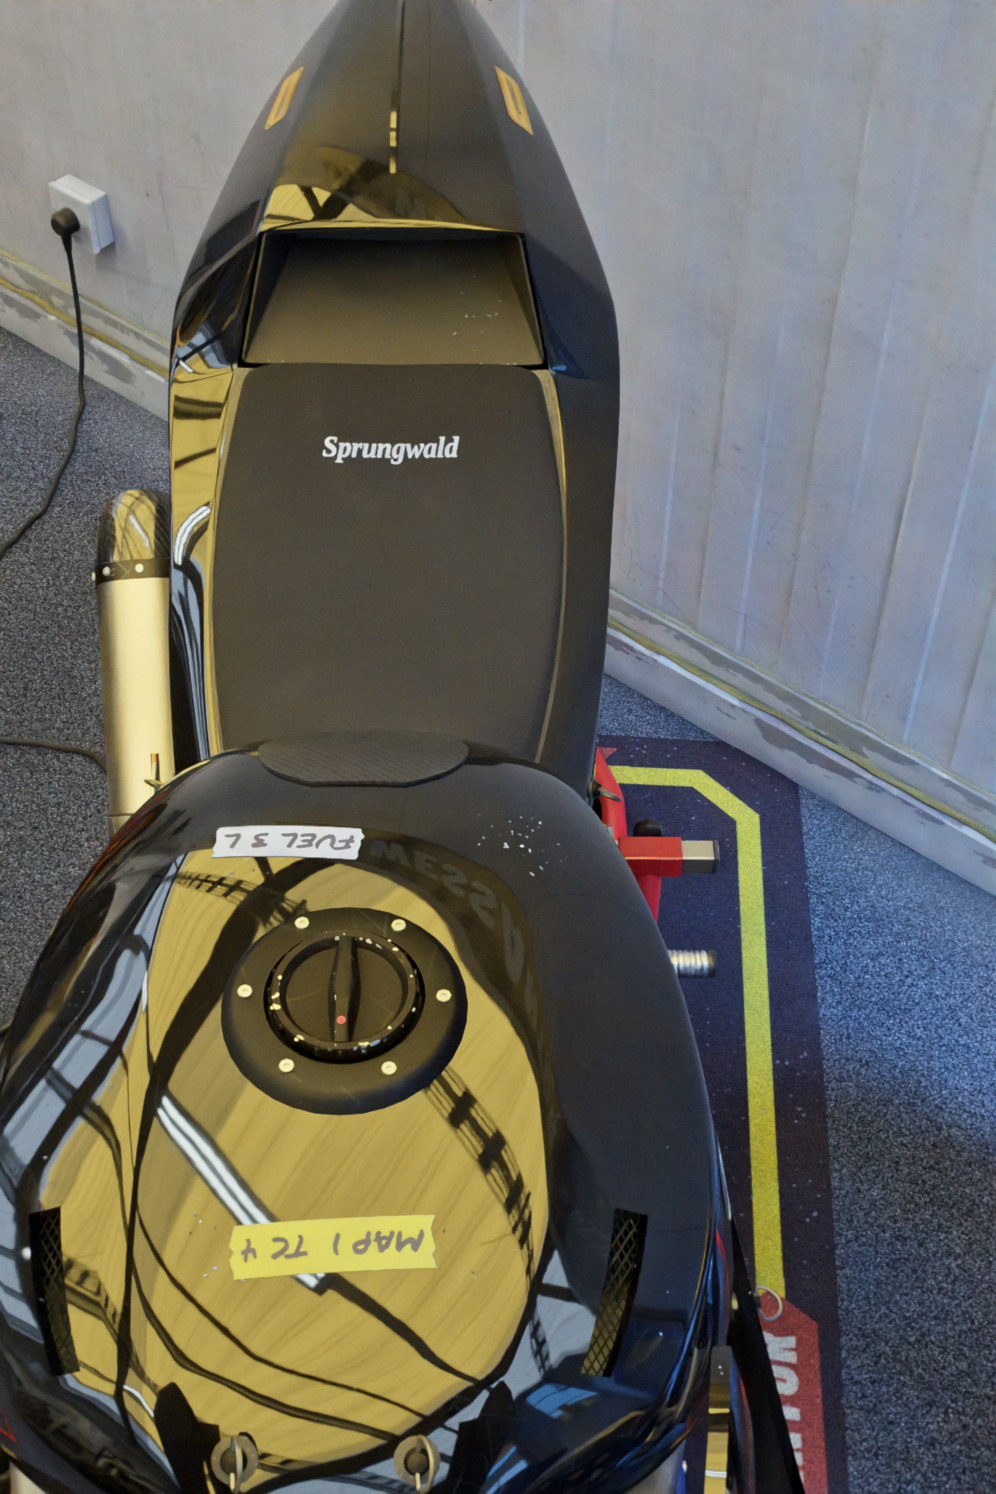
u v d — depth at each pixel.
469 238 1.513
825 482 2.183
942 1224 2.057
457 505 1.432
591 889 1.048
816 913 2.335
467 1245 0.900
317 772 1.080
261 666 1.342
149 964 0.993
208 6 2.399
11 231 2.990
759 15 1.886
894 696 2.310
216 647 1.362
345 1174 0.913
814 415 2.139
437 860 1.027
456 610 1.377
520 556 1.409
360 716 1.300
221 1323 0.880
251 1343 0.876
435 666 1.343
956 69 1.782
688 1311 0.928
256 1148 0.921
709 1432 0.693
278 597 1.383
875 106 1.858
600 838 1.099
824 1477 1.869
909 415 2.052
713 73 1.961
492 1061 0.953
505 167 1.474
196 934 0.998
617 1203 0.933
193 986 0.978
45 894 2.342
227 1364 0.873
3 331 3.110
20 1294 0.917
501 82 1.562
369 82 1.521
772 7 1.870
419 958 0.981
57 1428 0.889
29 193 2.900
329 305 1.495
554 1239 0.911
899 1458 1.886
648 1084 0.980
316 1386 0.868
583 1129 0.946
